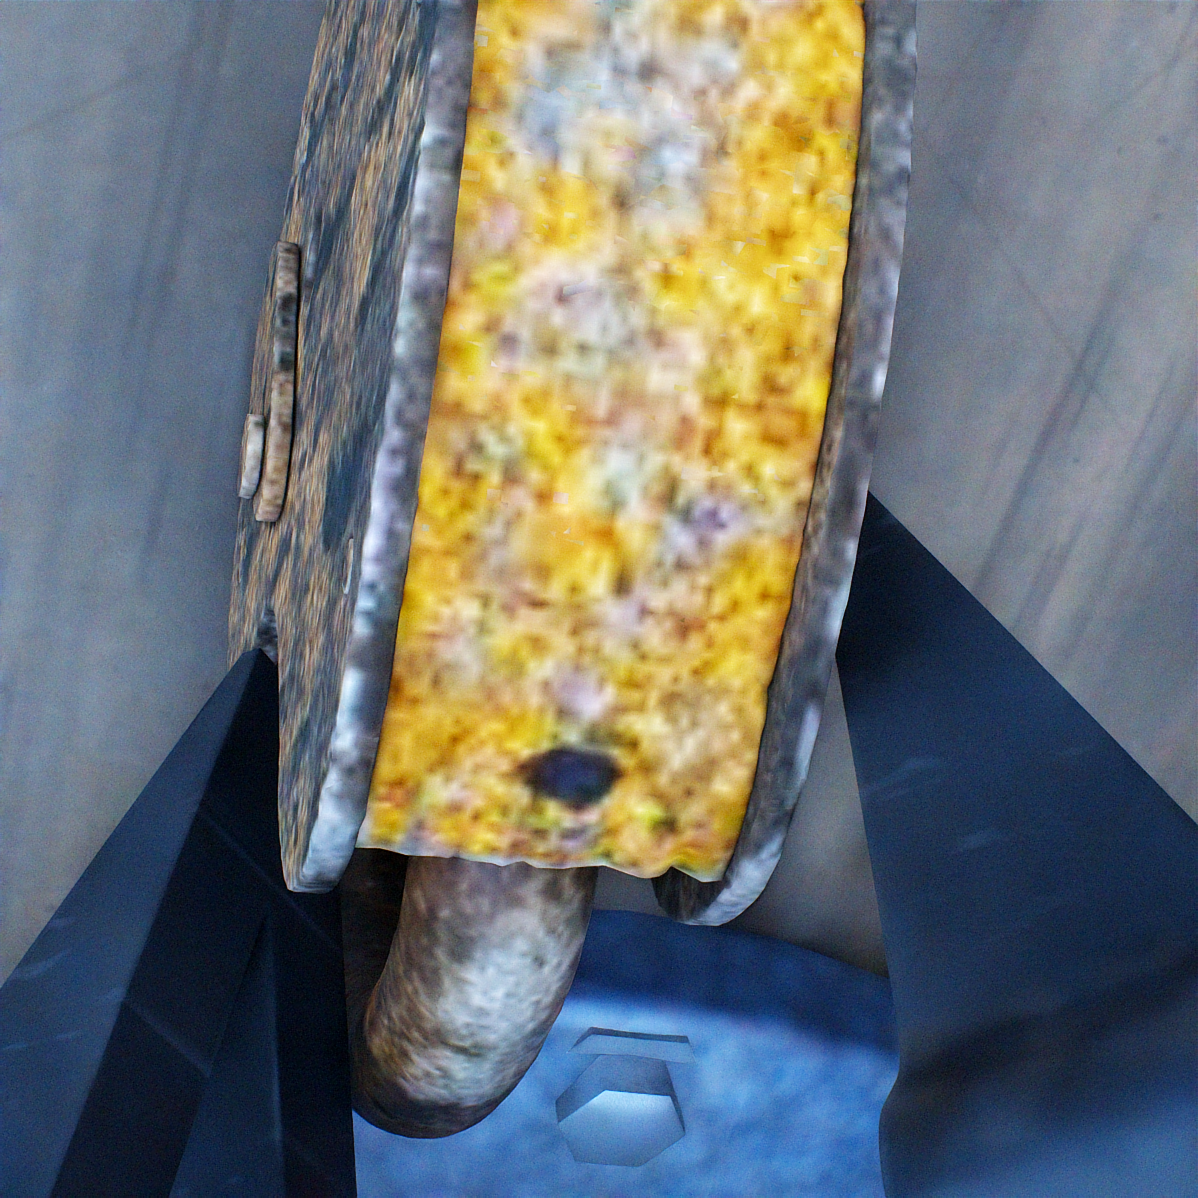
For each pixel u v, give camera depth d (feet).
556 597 0.457
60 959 0.524
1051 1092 0.347
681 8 0.450
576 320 0.444
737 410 0.454
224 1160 0.547
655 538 0.457
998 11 0.684
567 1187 0.881
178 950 0.526
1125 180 0.723
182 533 0.768
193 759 0.562
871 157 0.447
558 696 0.464
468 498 0.449
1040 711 0.443
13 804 0.831
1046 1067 0.353
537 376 0.445
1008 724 0.444
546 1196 0.881
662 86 0.446
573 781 0.472
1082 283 0.745
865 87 0.454
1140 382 0.770
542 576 0.454
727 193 0.449
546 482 0.450
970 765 0.441
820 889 0.897
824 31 0.454
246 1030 0.555
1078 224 0.731
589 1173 0.880
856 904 0.904
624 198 0.445
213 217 0.700
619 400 0.449
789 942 0.913
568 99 0.442
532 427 0.447
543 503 0.451
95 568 0.773
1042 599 0.822
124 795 0.834
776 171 0.450
